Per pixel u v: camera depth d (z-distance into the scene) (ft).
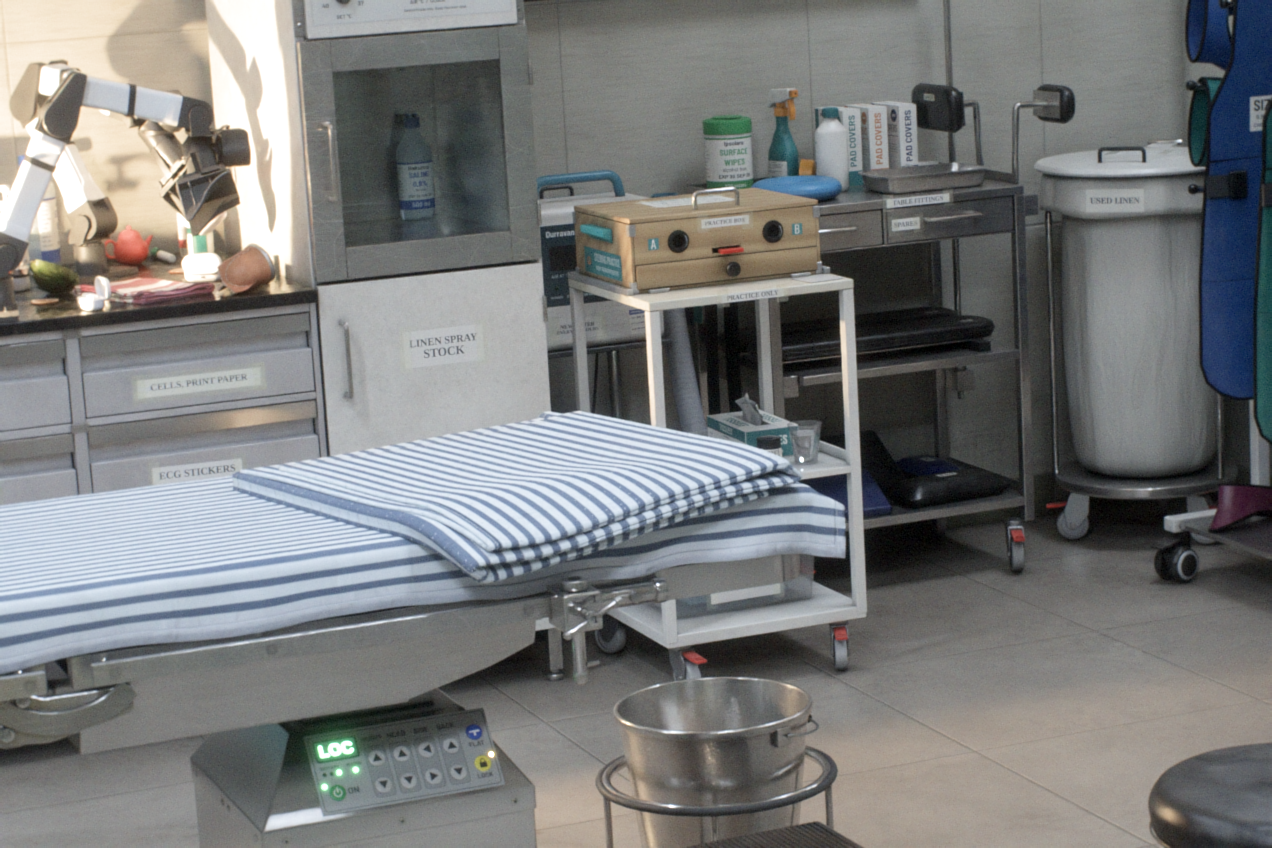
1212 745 17.487
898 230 21.072
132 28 20.353
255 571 11.254
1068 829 16.149
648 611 19.584
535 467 12.268
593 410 21.688
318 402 18.647
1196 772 11.720
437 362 18.905
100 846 16.758
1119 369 22.076
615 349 20.674
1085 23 23.155
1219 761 11.838
